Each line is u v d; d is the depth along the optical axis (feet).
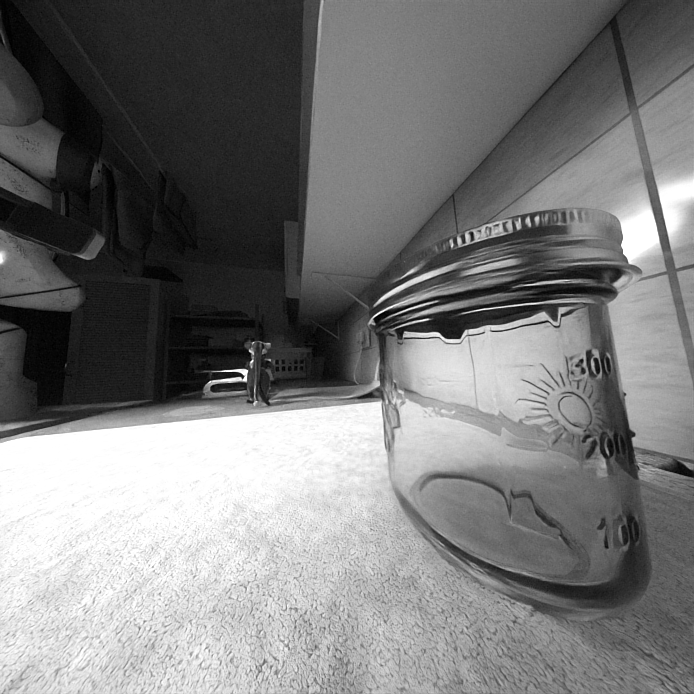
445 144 0.725
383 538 0.232
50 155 1.085
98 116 2.208
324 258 1.459
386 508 0.280
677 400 0.400
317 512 0.280
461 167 0.813
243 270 7.462
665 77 0.406
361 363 2.283
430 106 0.616
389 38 0.485
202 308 6.248
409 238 1.261
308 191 0.900
